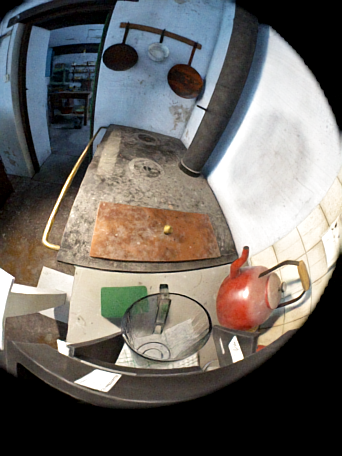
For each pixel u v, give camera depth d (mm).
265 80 190
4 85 554
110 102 860
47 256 902
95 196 434
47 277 773
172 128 1005
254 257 288
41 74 907
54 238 1031
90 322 168
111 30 407
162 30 385
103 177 506
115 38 465
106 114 934
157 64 619
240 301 147
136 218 399
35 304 311
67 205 1304
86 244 317
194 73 610
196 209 485
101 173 520
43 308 368
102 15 377
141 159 653
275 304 77
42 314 552
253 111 322
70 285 787
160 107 878
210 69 547
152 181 547
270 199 277
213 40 357
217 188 585
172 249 346
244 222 385
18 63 490
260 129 308
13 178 1364
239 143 437
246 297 141
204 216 458
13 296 201
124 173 547
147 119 962
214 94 378
